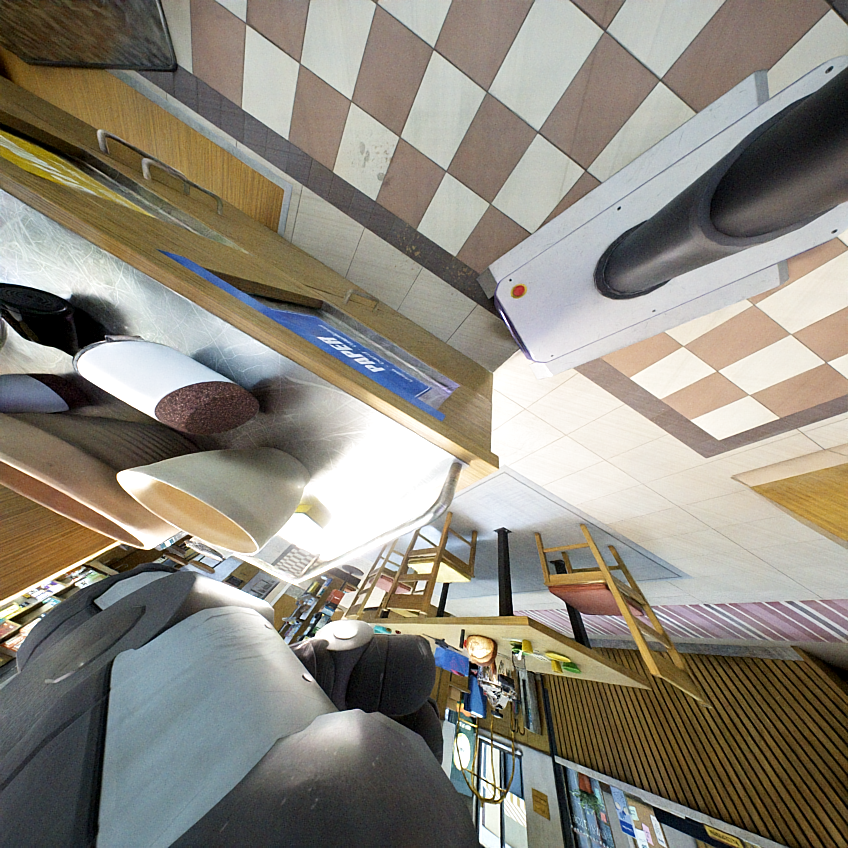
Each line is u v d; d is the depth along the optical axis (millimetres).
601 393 982
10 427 192
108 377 161
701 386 870
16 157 198
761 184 243
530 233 744
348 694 73
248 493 193
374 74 634
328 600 2982
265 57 668
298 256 666
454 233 793
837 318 677
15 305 189
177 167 896
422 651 85
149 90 779
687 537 1337
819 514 775
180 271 180
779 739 1484
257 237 548
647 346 840
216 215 493
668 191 471
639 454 1104
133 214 239
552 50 544
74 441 215
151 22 657
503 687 1291
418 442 204
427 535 2166
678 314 652
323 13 597
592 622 2347
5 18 678
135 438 259
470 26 553
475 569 2331
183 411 166
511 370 1026
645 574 1642
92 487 203
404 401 209
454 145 673
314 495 323
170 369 172
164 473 171
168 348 192
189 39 687
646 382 911
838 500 768
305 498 337
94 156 343
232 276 250
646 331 694
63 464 196
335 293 499
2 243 194
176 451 289
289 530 443
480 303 900
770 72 493
